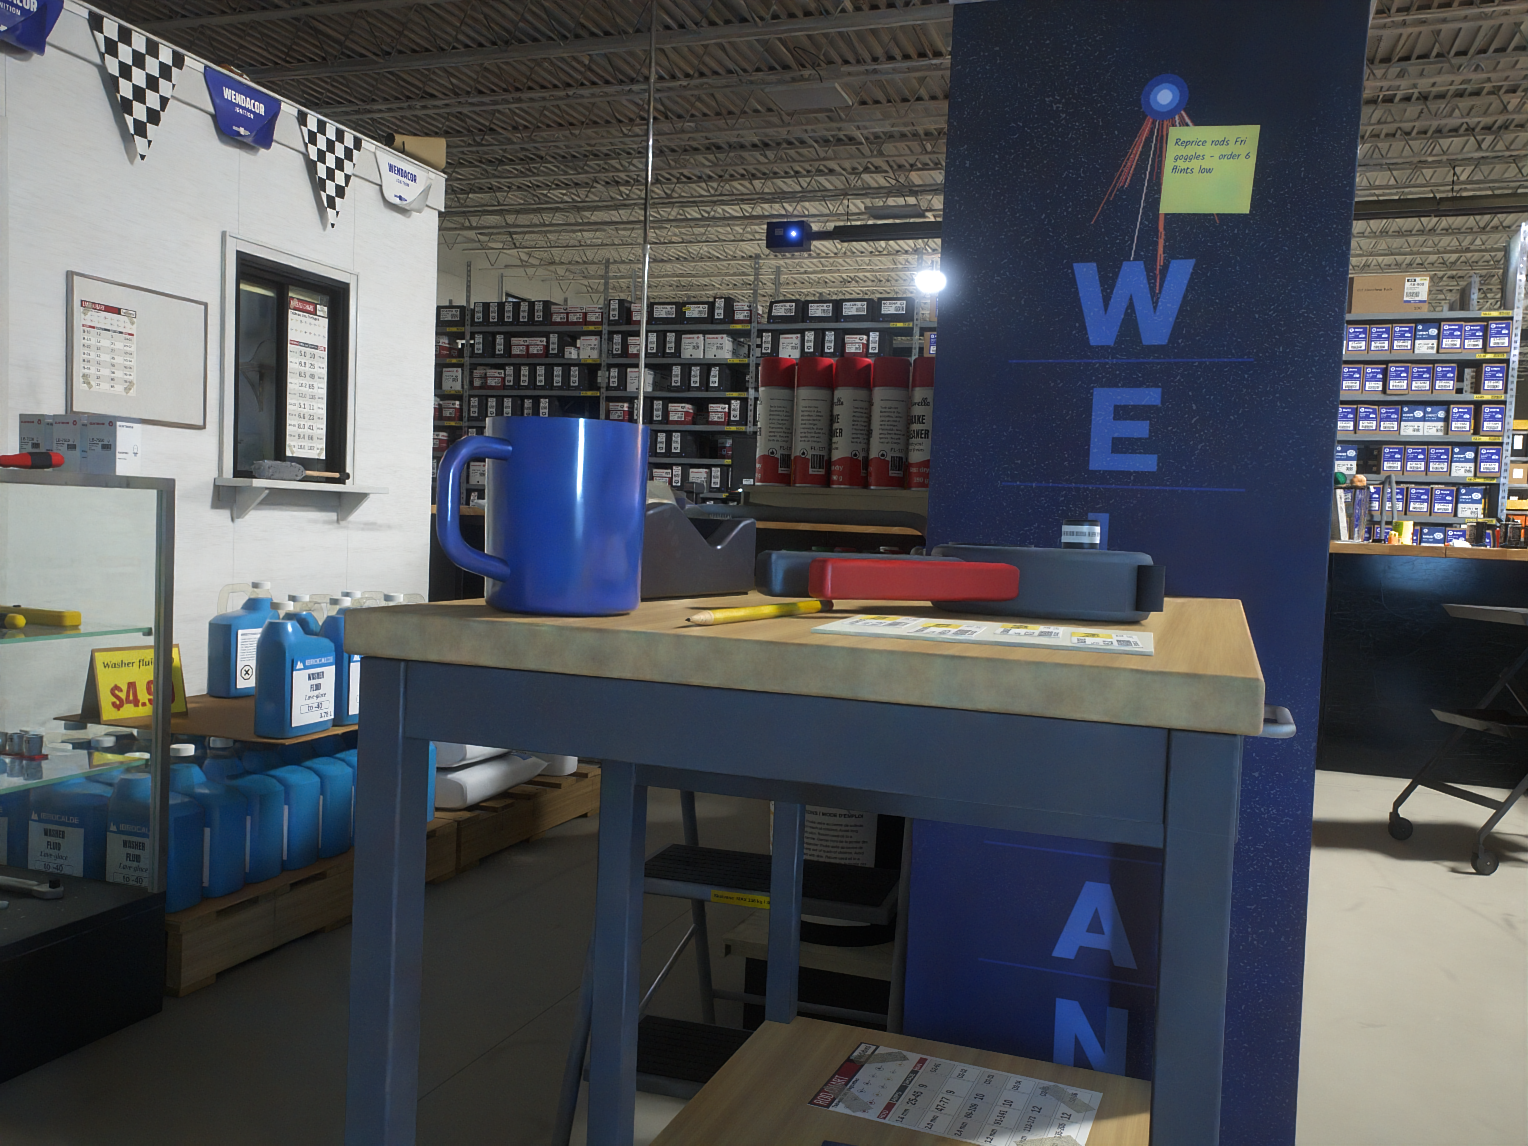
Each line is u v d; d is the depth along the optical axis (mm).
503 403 9541
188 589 4570
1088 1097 1089
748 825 3984
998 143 1219
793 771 544
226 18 9999
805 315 8740
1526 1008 2716
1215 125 1155
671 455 9082
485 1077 2156
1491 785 5197
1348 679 5356
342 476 5178
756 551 6219
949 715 520
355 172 5269
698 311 8976
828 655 530
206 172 4549
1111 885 1208
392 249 5552
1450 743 4187
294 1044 2261
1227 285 1155
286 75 11242
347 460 5323
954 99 1232
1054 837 1224
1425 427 7520
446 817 3353
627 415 9221
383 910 613
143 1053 2208
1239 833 1168
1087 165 1193
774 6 9699
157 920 2360
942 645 550
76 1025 2209
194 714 3011
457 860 3339
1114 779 499
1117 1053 1211
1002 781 514
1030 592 734
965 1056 1161
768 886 1720
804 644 535
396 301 5597
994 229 1223
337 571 5324
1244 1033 1173
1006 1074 1126
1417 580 5258
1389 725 5311
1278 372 1144
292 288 5096
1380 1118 2161
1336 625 5364
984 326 1229
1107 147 1186
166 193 4388
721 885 1717
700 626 594
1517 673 5153
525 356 9449
